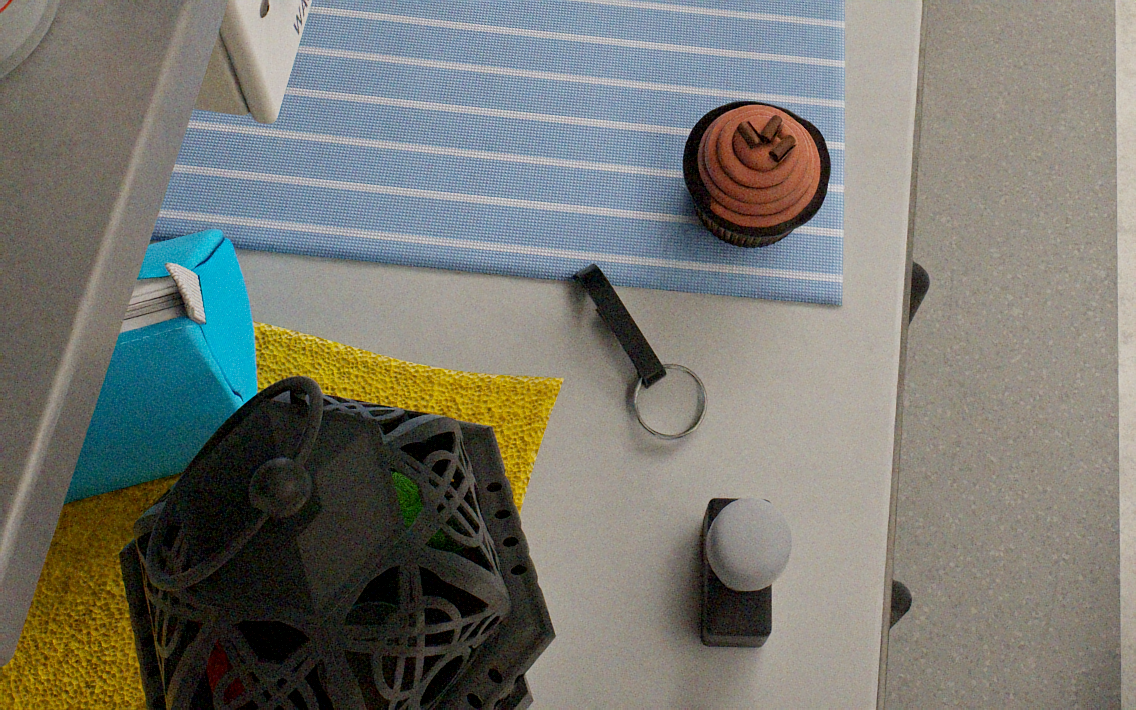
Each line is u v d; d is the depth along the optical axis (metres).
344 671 0.416
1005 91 1.851
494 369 0.684
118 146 0.357
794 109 0.761
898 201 0.744
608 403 0.682
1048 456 1.638
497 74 0.755
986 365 1.680
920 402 1.653
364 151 0.728
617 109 0.752
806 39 0.781
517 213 0.720
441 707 0.475
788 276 0.718
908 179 0.751
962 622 1.547
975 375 1.674
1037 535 1.596
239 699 0.421
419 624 0.431
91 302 0.340
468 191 0.723
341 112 0.737
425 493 0.443
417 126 0.737
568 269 0.709
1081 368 1.690
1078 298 1.730
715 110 0.713
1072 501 1.617
